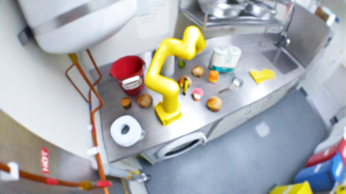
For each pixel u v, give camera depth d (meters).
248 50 1.274
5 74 0.132
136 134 0.690
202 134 1.108
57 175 0.239
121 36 0.746
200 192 1.304
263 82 1.024
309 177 0.864
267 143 1.625
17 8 0.131
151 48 0.924
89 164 0.448
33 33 0.191
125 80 0.710
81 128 0.510
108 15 0.259
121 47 0.808
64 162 0.298
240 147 1.604
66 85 0.473
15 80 0.170
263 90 0.974
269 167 1.435
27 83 0.221
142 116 0.816
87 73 0.804
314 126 1.757
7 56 0.135
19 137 0.153
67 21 0.200
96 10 0.226
